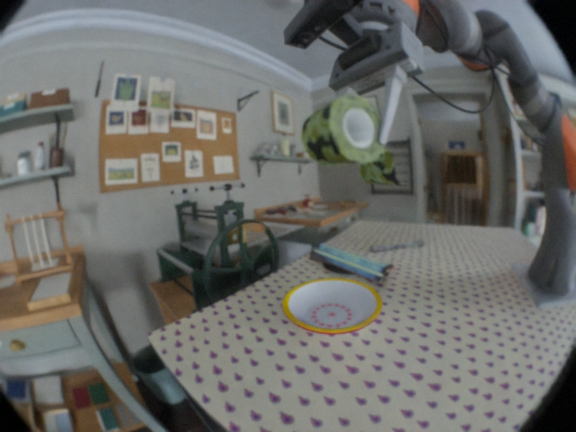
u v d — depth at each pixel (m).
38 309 0.239
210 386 0.237
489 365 0.130
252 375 0.267
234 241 0.826
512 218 0.946
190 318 0.429
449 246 0.688
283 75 1.881
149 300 1.044
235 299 0.524
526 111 0.174
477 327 0.232
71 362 0.538
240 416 0.183
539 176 0.718
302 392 0.226
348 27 0.143
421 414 0.125
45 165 0.552
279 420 0.176
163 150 1.091
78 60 0.546
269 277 0.655
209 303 0.739
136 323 0.958
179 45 1.041
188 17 0.892
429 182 3.453
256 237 1.089
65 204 0.670
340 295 0.475
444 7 0.129
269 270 0.997
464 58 0.227
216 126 1.365
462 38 0.156
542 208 0.630
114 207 0.898
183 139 1.186
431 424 0.099
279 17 1.041
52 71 0.429
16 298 0.215
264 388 0.238
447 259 0.578
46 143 0.536
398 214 1.892
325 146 0.150
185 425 0.573
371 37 0.132
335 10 0.123
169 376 0.717
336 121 0.134
